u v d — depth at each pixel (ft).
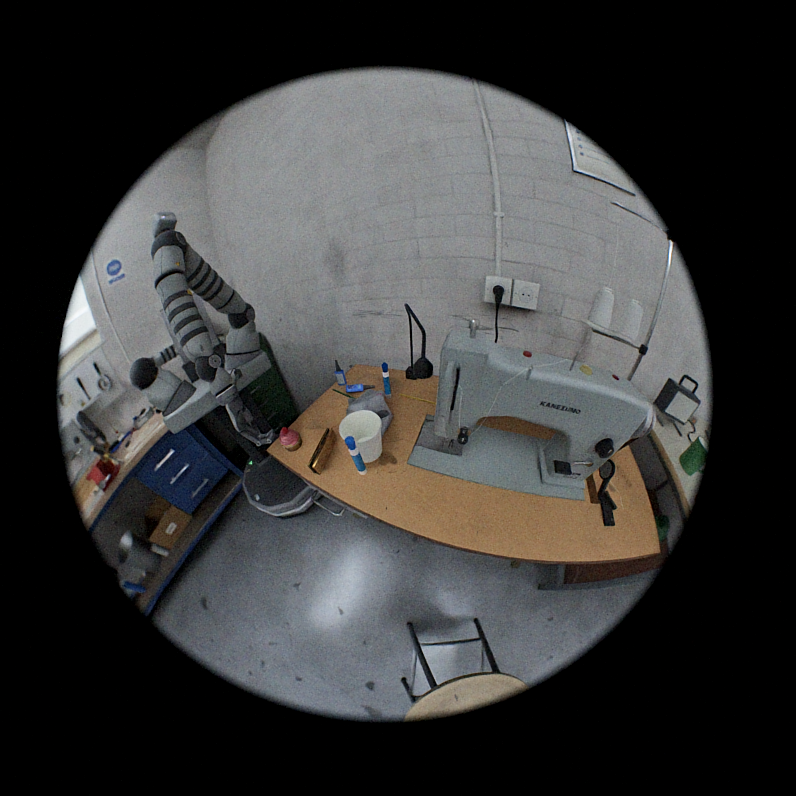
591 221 0.482
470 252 1.380
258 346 2.038
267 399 4.251
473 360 0.757
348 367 3.263
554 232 0.805
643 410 0.328
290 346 3.689
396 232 1.537
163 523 1.364
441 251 1.503
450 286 1.715
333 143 0.813
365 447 1.199
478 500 0.983
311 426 1.751
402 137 0.668
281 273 2.514
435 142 0.637
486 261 1.364
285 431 1.403
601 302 0.660
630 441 0.464
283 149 0.855
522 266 1.207
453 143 0.591
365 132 0.667
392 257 1.759
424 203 1.203
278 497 2.588
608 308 0.627
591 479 0.797
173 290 0.580
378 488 1.172
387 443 1.494
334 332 2.885
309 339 3.266
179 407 1.239
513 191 0.745
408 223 1.420
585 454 0.668
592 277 0.819
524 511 0.827
